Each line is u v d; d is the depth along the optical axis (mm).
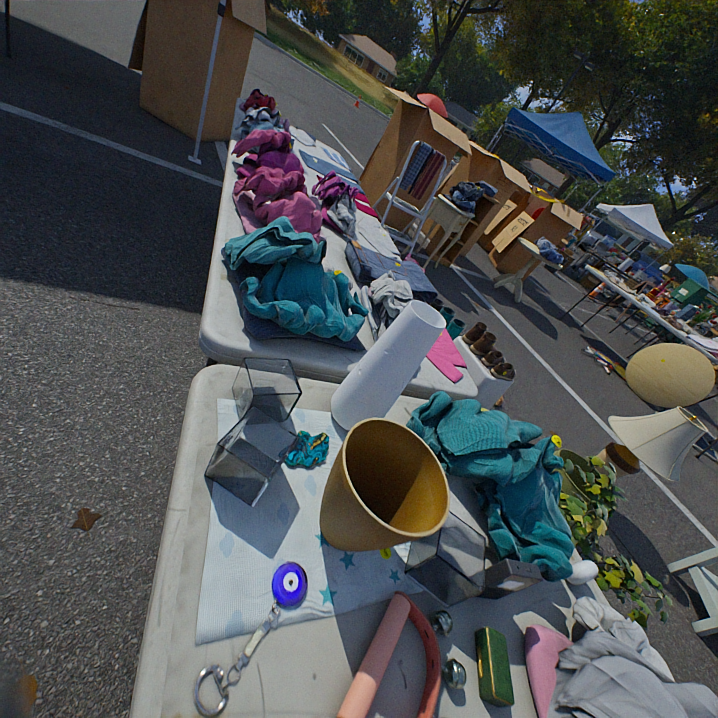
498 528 570
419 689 403
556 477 680
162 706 304
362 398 569
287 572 412
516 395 2516
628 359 5199
